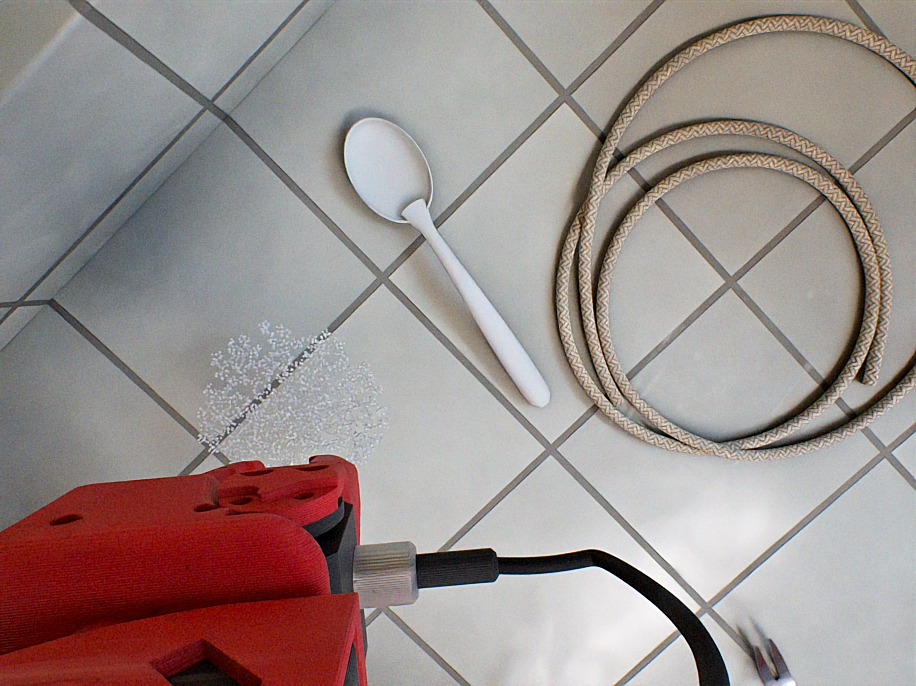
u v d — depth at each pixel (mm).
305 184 251
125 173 219
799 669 288
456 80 247
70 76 161
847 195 258
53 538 82
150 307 256
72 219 216
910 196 258
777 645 286
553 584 279
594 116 250
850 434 266
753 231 259
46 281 238
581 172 253
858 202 254
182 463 266
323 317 259
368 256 256
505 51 246
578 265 259
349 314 259
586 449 270
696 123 252
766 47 248
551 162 252
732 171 255
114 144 200
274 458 224
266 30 217
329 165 250
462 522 273
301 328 259
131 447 264
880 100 253
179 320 257
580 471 271
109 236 248
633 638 283
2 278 212
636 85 249
